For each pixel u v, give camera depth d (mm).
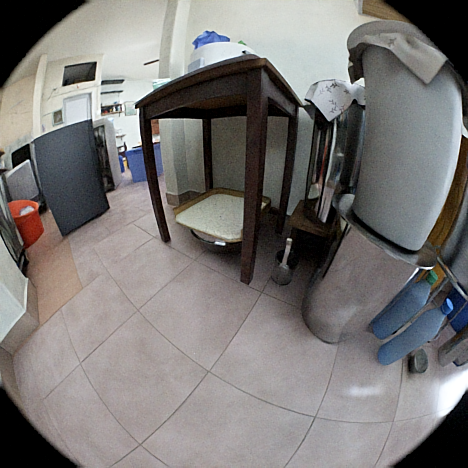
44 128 832
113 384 216
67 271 512
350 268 239
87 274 525
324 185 426
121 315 407
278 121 580
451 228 158
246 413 215
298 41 287
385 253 173
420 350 177
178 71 578
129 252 673
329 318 303
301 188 693
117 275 548
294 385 267
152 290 510
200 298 500
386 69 61
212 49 286
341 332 289
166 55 472
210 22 319
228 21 298
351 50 90
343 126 300
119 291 485
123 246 708
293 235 566
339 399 201
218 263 639
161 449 99
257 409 222
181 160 939
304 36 254
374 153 171
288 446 122
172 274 581
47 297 354
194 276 578
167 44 415
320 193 450
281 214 748
